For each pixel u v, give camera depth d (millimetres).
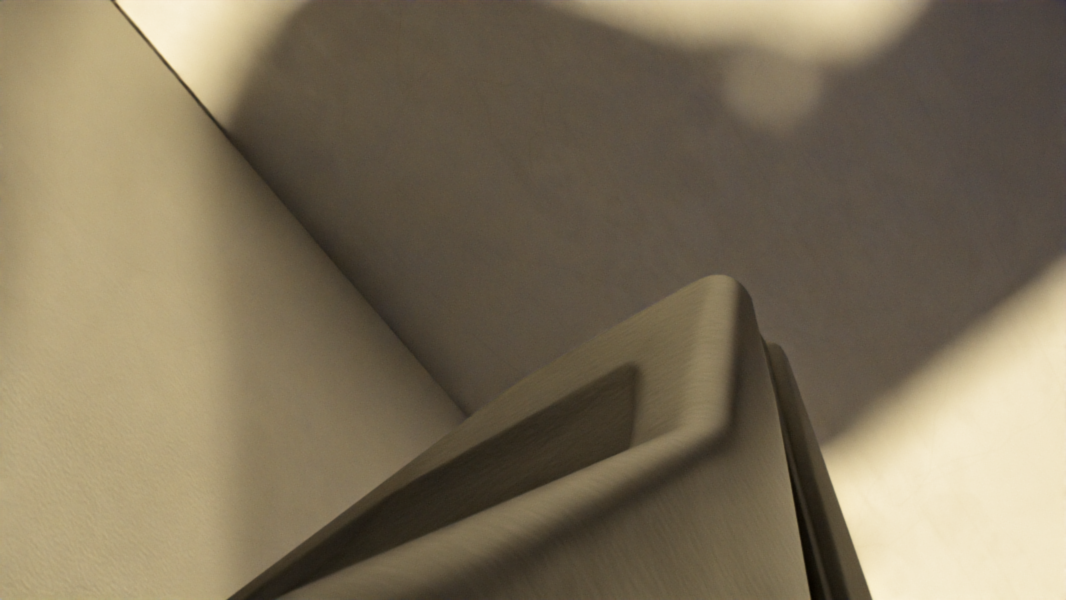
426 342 343
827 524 77
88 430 212
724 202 335
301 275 307
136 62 287
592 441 78
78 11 276
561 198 330
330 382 293
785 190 336
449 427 337
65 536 195
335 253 329
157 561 211
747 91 323
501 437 85
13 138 233
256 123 312
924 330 359
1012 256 352
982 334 362
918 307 356
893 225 344
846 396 366
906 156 335
